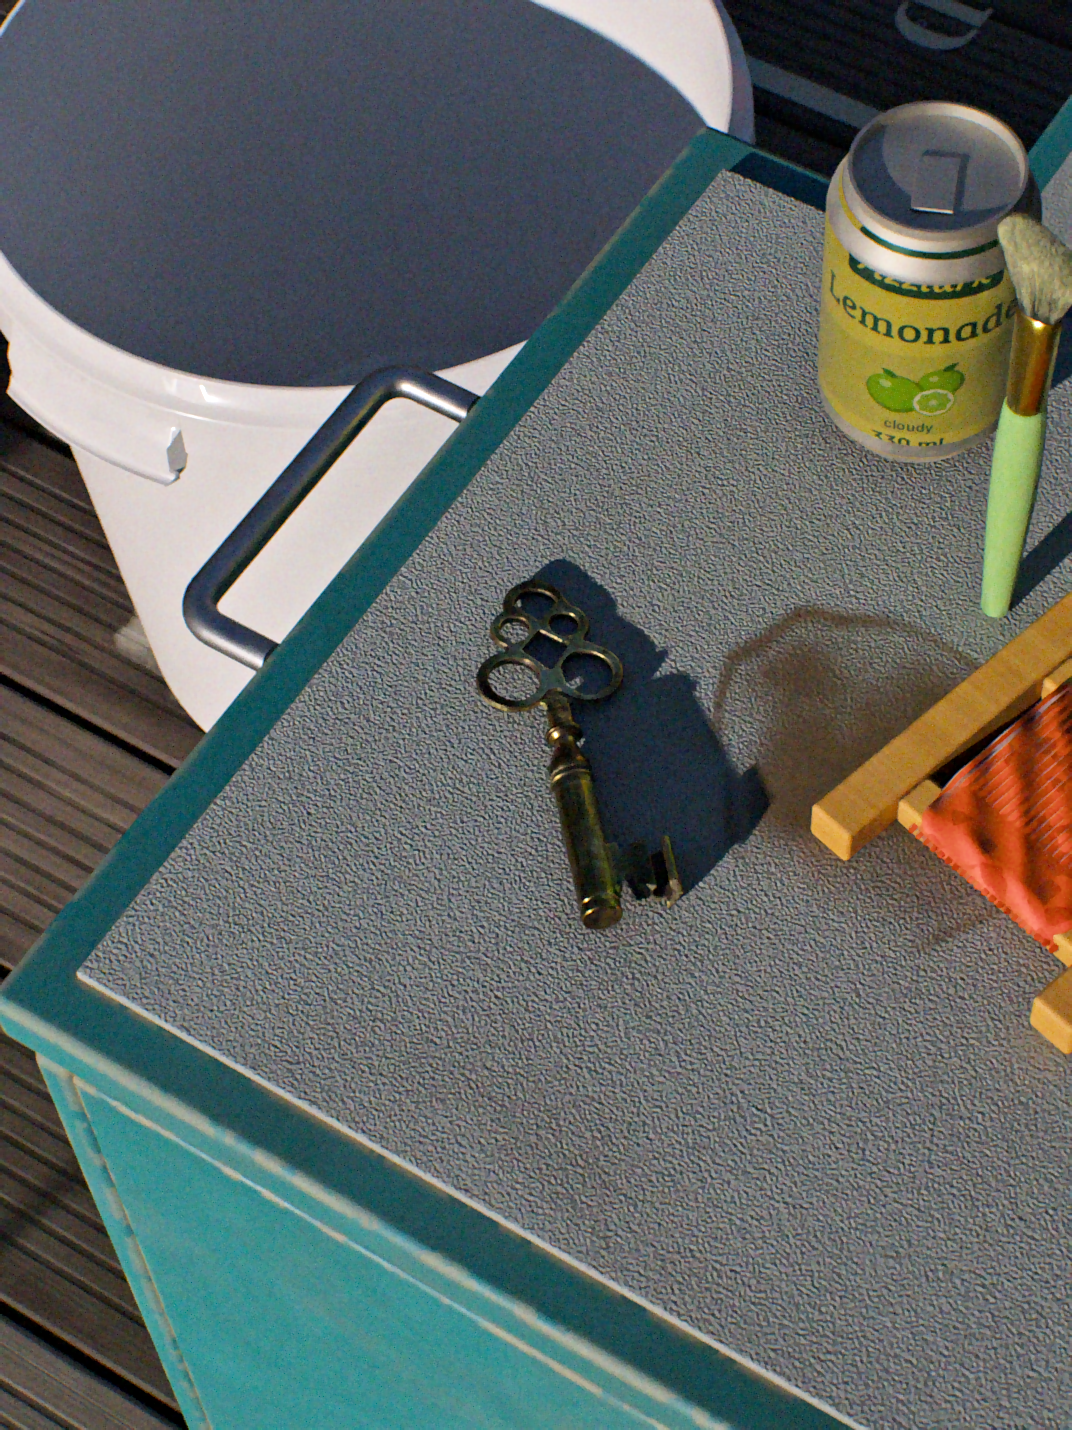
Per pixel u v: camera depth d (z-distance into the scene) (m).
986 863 0.893
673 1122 0.869
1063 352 1.019
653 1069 0.878
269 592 1.457
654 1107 0.872
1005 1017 0.883
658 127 1.558
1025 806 0.902
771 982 0.892
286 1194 0.882
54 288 1.547
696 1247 0.847
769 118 1.913
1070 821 0.899
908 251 0.906
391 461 1.333
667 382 1.019
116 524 1.509
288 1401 1.074
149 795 1.643
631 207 1.631
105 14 1.518
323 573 1.431
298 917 0.911
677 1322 0.836
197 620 0.984
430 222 1.717
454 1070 0.881
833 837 0.908
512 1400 0.912
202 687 1.596
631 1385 0.834
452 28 1.598
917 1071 0.875
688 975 0.895
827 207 0.928
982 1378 0.823
